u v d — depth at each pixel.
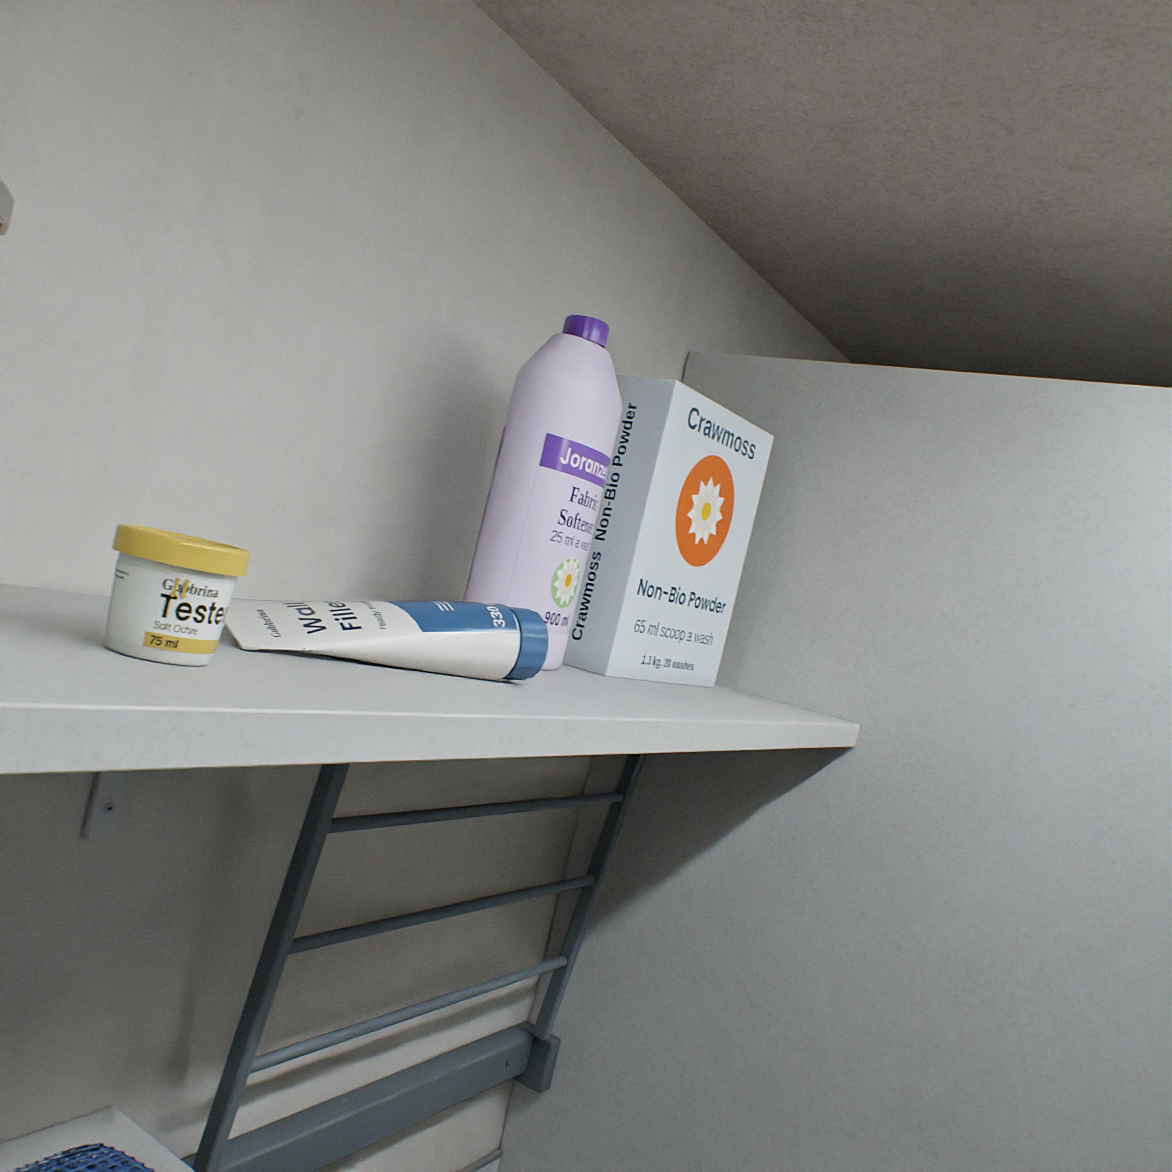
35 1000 0.631
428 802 0.905
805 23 0.693
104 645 0.436
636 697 0.734
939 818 0.921
